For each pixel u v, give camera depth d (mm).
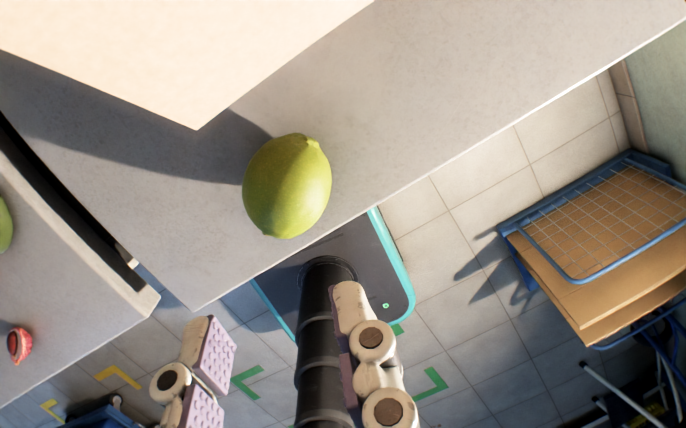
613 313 926
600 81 1074
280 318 1173
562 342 1584
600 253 994
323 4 118
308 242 287
